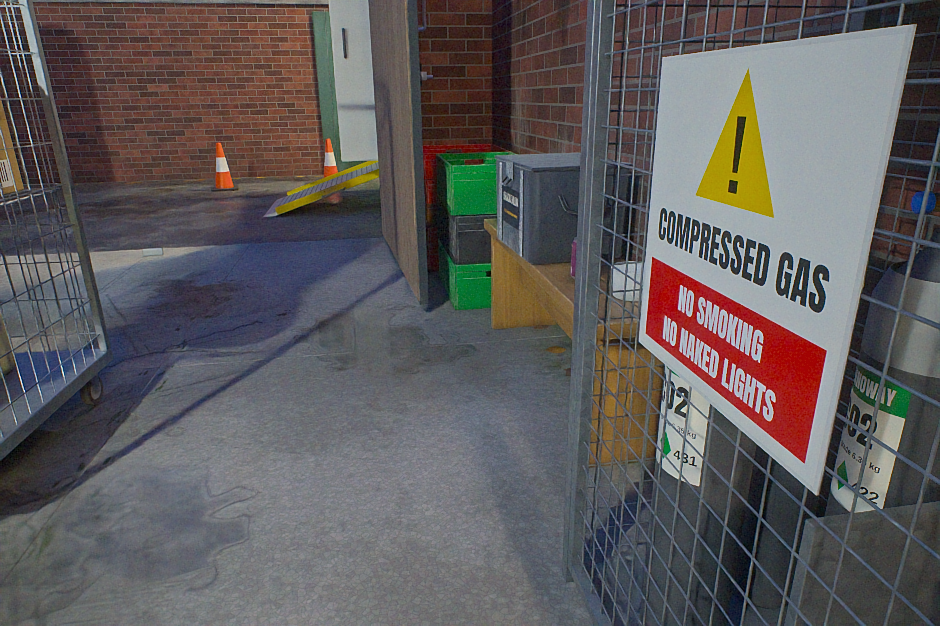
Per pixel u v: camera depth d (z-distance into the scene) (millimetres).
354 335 2571
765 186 551
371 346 2455
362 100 4569
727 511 659
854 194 452
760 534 1084
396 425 1862
